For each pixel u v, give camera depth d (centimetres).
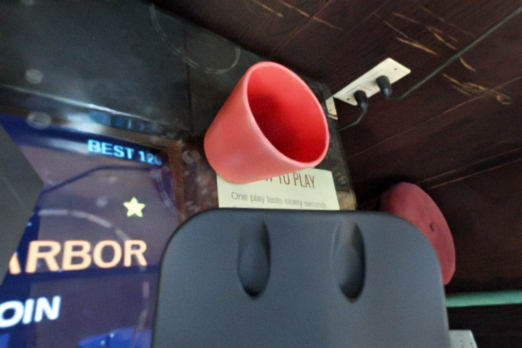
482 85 70.8
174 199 37.6
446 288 120.3
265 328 5.6
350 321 5.7
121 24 36.9
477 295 66.2
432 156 105.3
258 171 32.9
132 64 35.8
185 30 42.8
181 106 37.8
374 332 5.7
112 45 35.2
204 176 36.2
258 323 5.6
